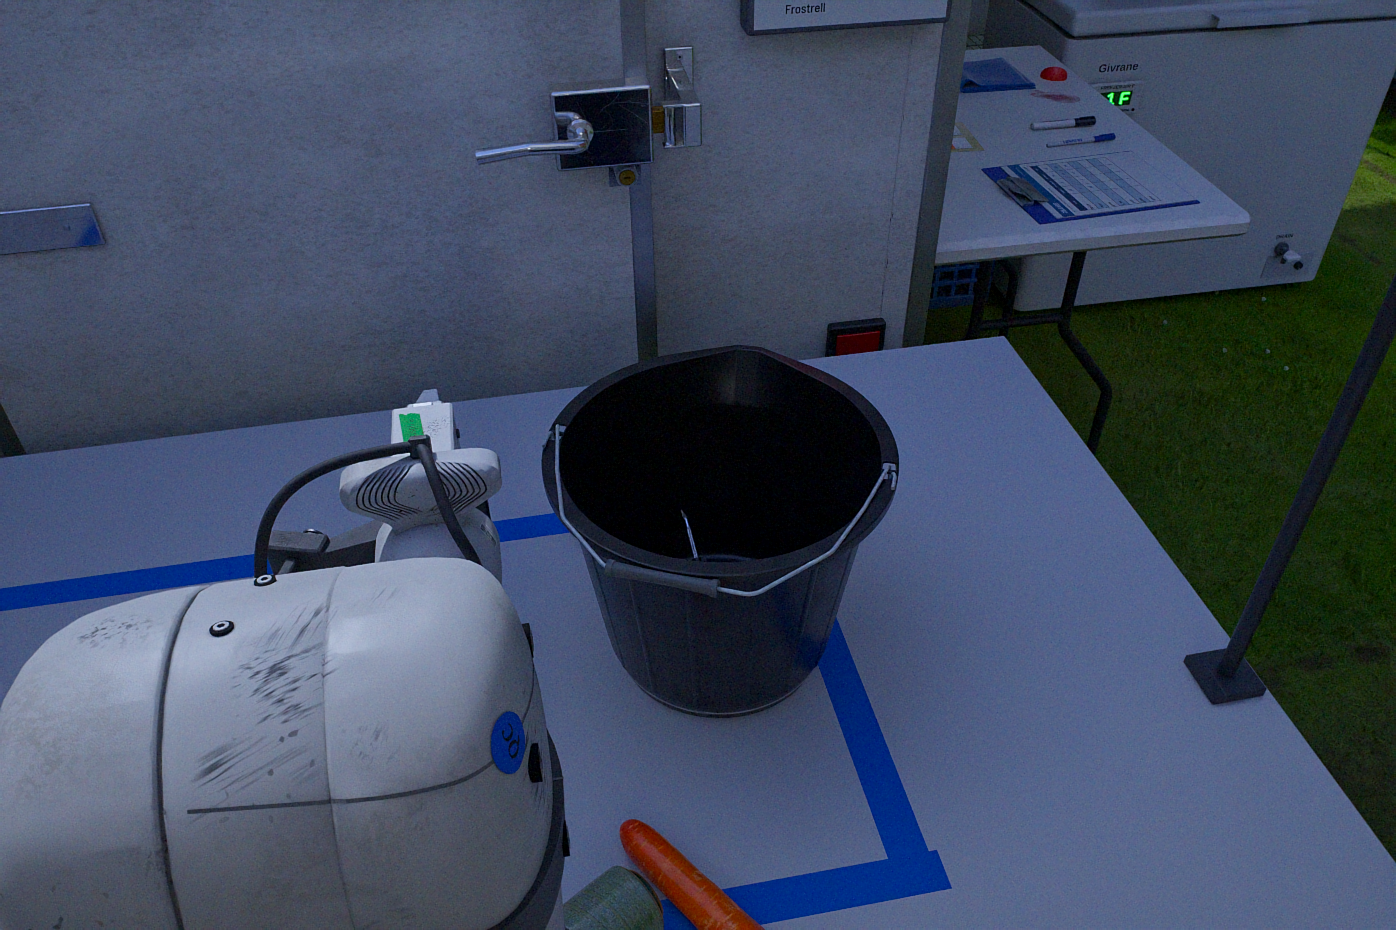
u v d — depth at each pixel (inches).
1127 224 74.32
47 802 7.71
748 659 40.21
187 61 51.96
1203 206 76.30
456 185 58.37
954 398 60.15
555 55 54.96
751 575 35.38
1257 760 41.86
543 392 61.05
